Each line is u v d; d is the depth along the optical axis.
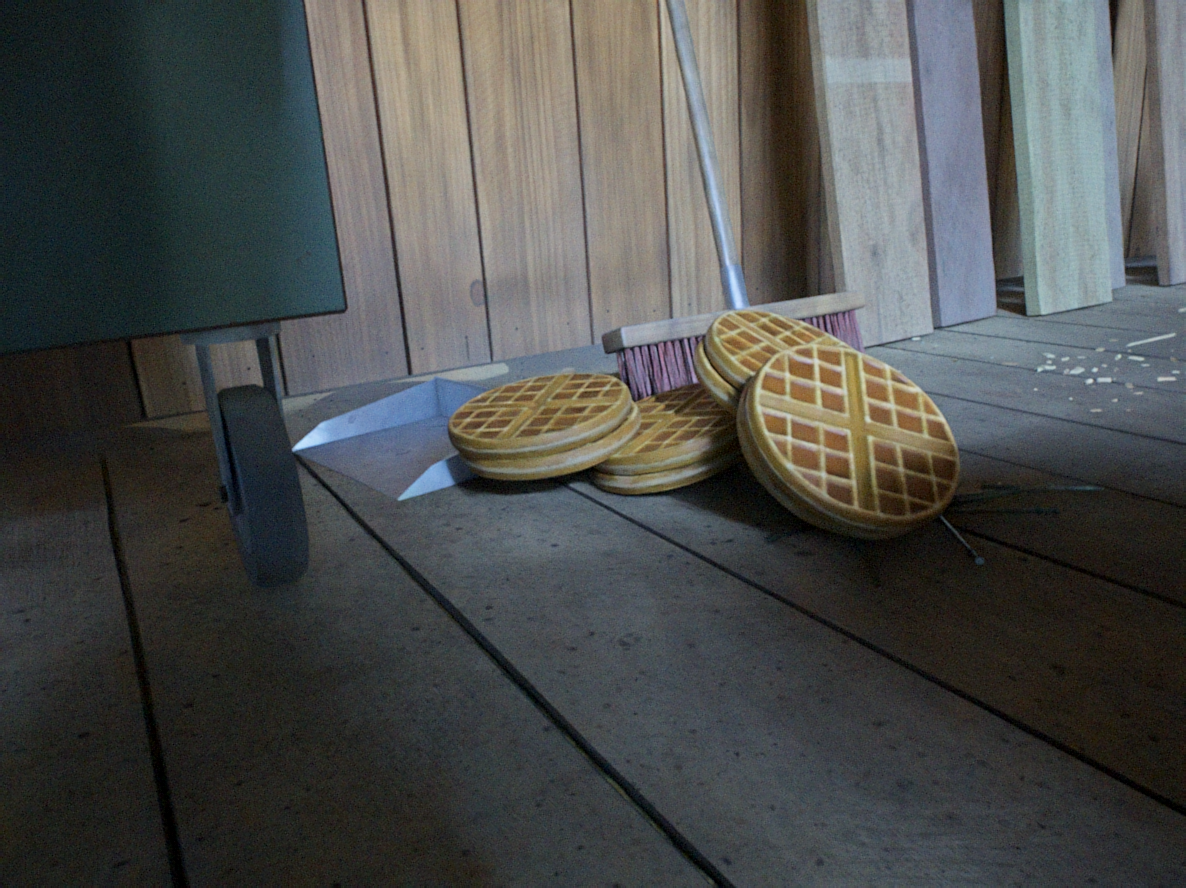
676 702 0.497
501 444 0.794
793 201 1.725
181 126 0.548
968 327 1.527
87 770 0.473
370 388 1.347
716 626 0.578
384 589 0.667
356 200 1.328
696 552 0.696
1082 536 0.676
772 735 0.462
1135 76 2.148
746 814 0.407
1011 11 1.503
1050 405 1.031
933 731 0.457
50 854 0.412
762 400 0.699
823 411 0.705
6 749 0.497
